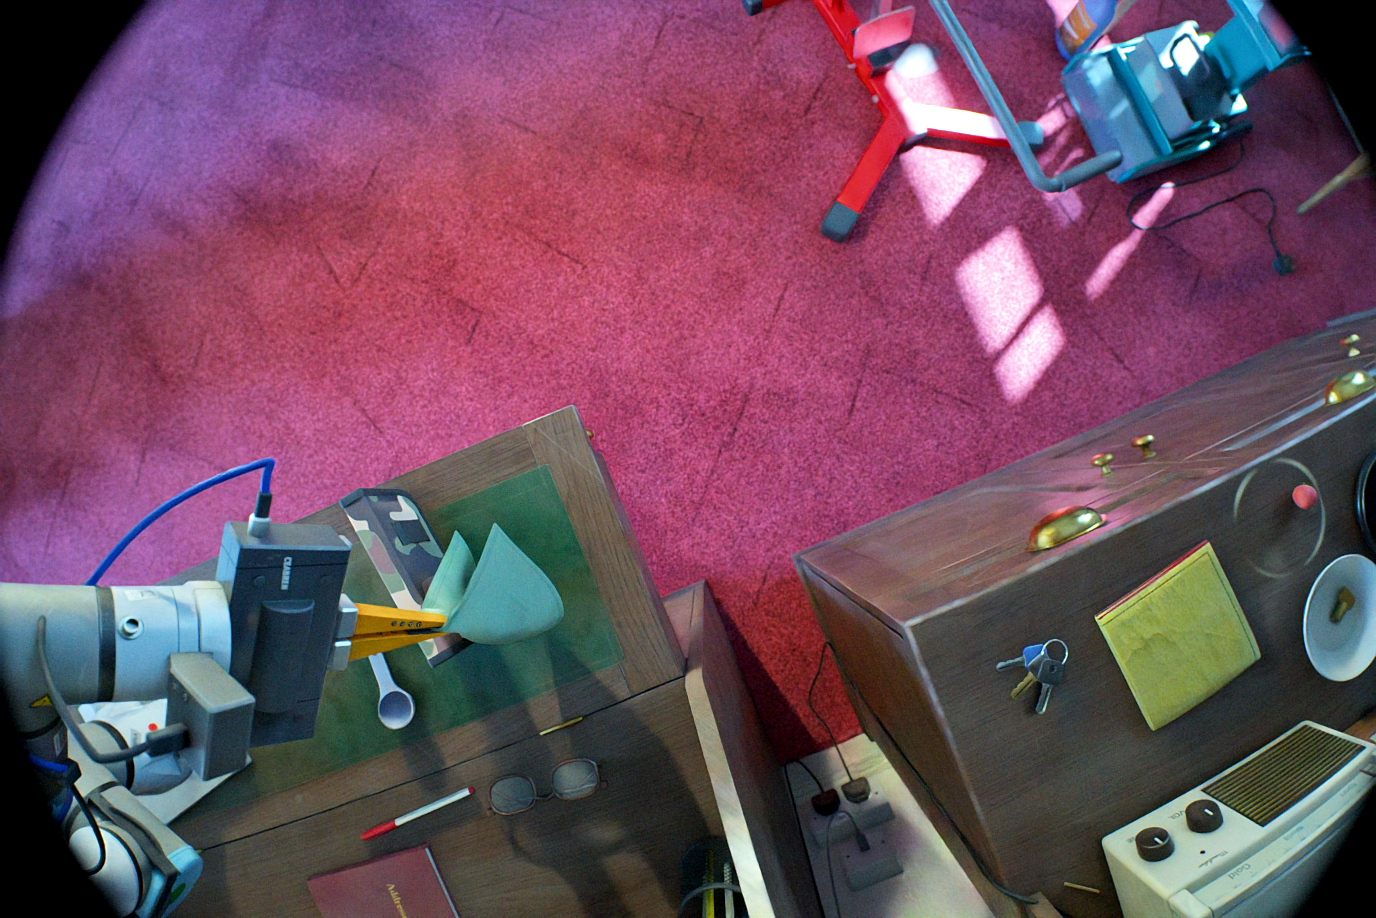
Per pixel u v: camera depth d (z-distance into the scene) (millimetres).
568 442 692
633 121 1454
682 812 680
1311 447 571
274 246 1446
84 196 1452
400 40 1461
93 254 1446
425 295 1442
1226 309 1443
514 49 1460
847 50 1432
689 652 784
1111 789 562
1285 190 1453
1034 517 839
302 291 1443
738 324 1440
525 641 685
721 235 1446
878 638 792
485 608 509
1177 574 558
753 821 582
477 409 1435
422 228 1447
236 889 676
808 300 1442
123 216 1449
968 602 567
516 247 1445
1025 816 561
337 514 689
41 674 250
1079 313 1442
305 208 1448
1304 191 1453
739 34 1461
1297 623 566
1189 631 557
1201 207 1450
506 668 684
